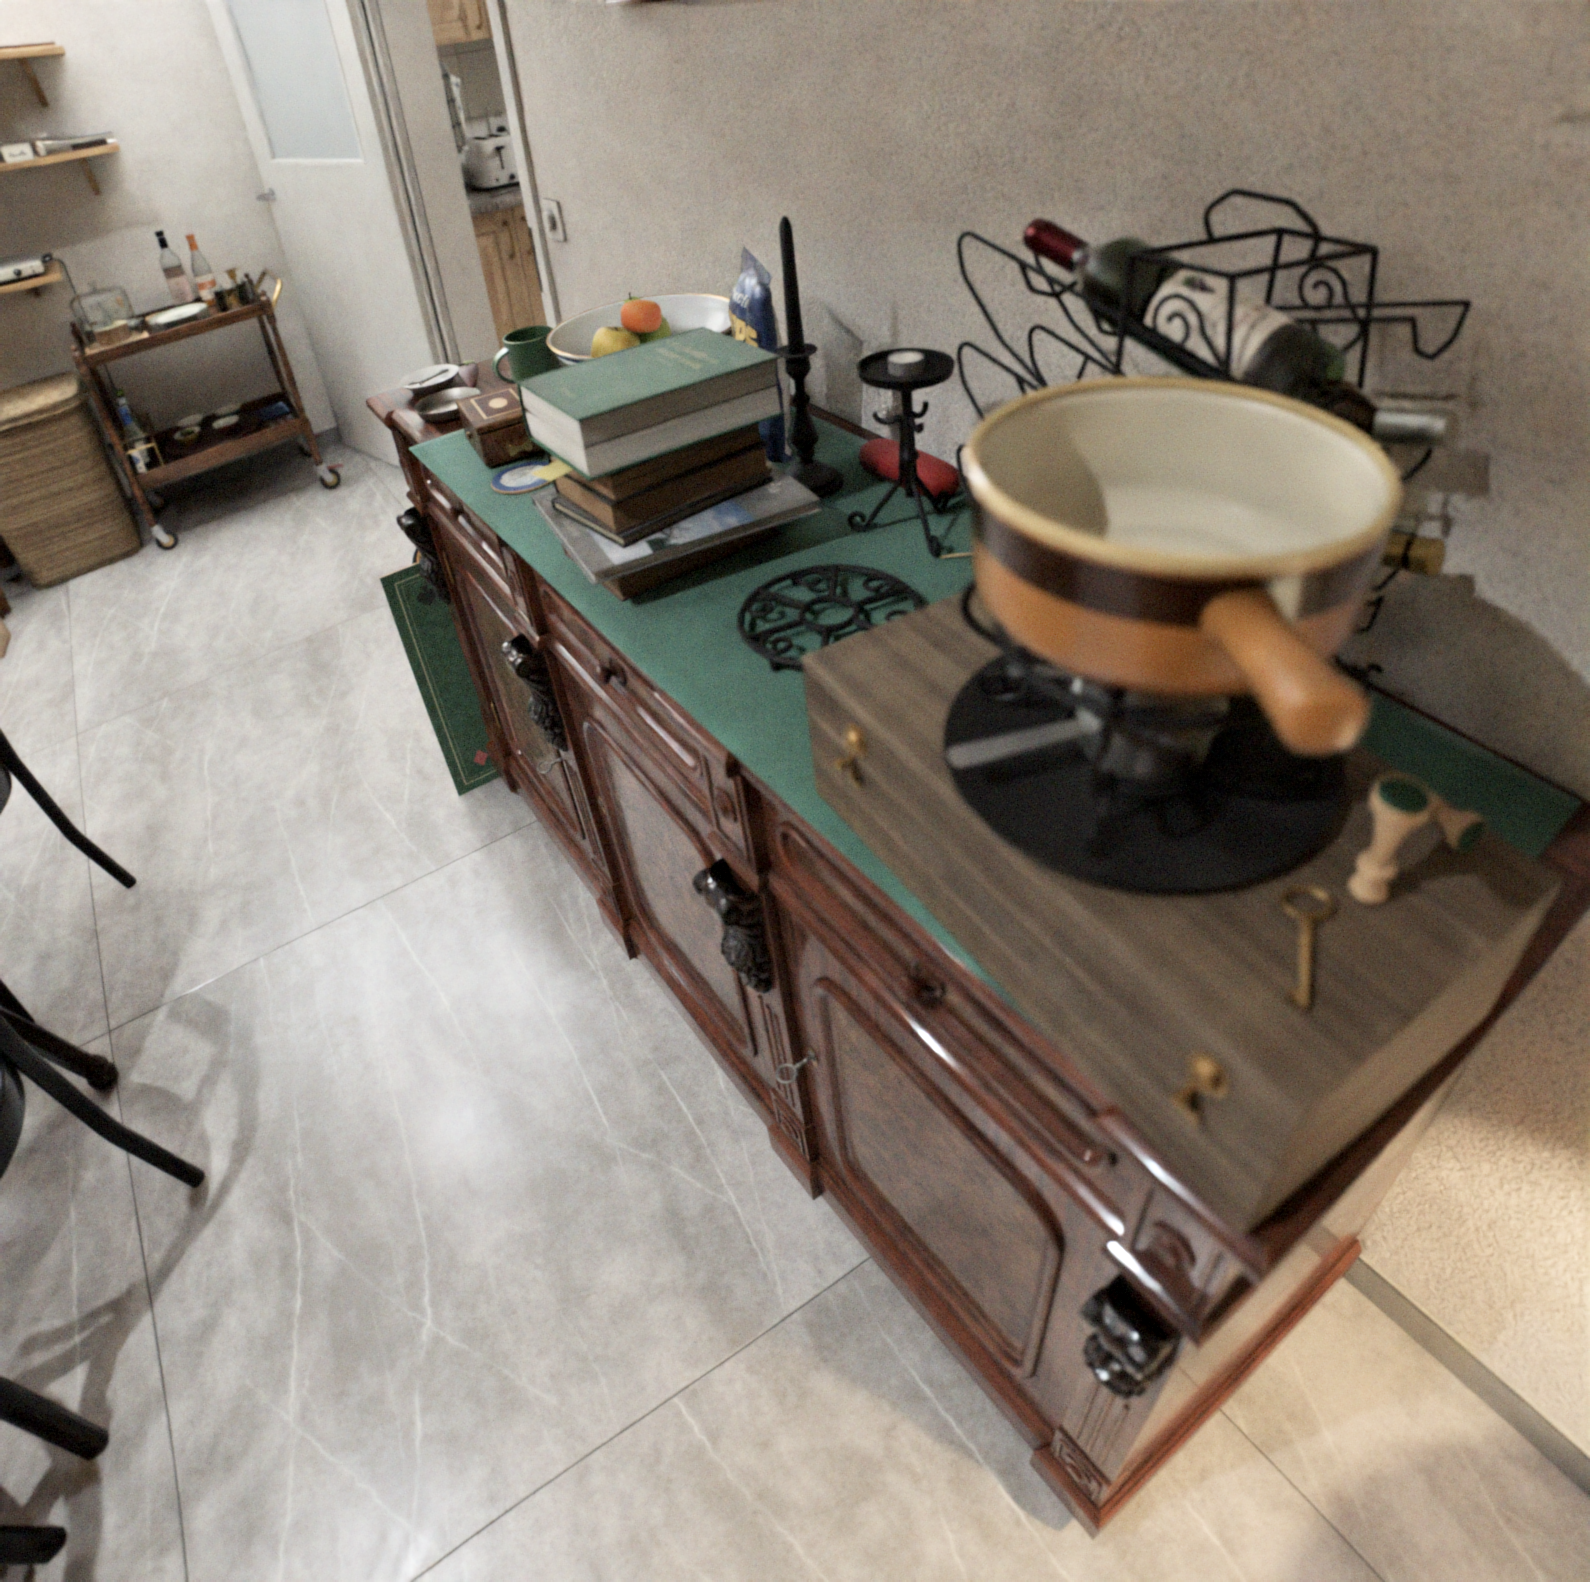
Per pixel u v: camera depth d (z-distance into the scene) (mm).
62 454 3419
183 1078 1710
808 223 1400
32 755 2515
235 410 3576
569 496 1150
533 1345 1346
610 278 2008
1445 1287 1196
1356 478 558
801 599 1108
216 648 2882
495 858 2139
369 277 3240
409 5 2622
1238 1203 536
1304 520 615
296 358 3855
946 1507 1166
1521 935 567
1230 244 891
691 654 1037
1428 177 720
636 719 1249
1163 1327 732
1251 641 432
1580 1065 918
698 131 1524
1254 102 807
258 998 1855
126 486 3663
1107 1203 754
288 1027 1801
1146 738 603
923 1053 933
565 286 2220
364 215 3063
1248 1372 1169
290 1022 1810
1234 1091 503
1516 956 595
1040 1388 1088
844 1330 1355
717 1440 1242
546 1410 1275
